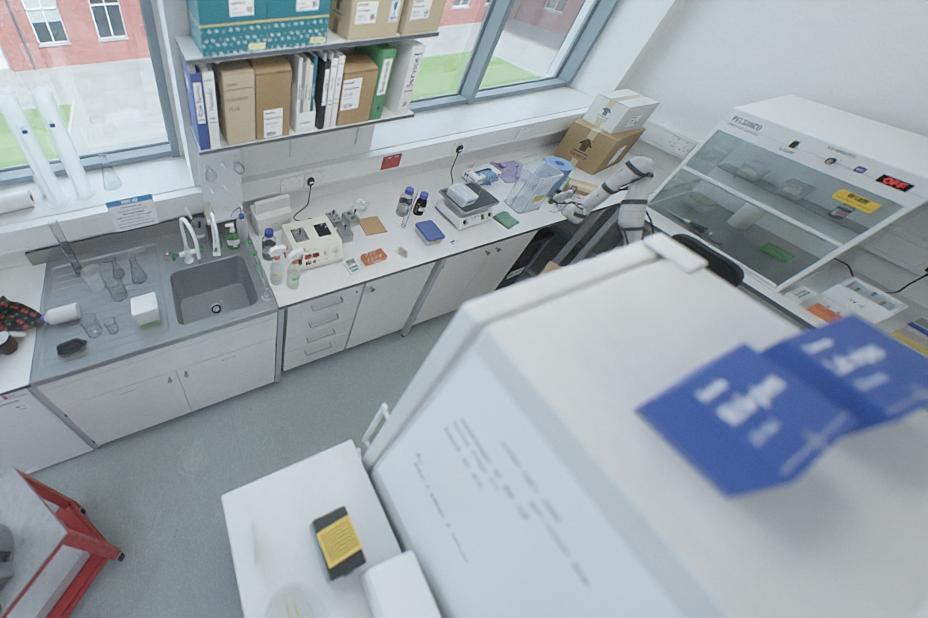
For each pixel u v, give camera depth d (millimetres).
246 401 2343
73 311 1638
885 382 493
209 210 1991
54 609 1509
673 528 446
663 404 507
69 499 1775
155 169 2070
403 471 1079
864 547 435
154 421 2115
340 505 1248
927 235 1746
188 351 1741
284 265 1933
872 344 534
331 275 1888
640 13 2483
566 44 2954
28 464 1943
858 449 511
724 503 464
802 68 1979
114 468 2069
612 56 2682
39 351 1563
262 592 1093
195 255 1972
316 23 1342
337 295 1965
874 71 1785
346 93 1587
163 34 1672
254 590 1096
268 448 2151
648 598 471
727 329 648
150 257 1967
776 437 442
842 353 523
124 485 2011
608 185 1706
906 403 473
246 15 1242
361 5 1358
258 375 2197
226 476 2048
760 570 419
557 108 2703
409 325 2565
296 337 2124
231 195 1975
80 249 1942
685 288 713
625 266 760
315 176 2140
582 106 2733
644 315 667
